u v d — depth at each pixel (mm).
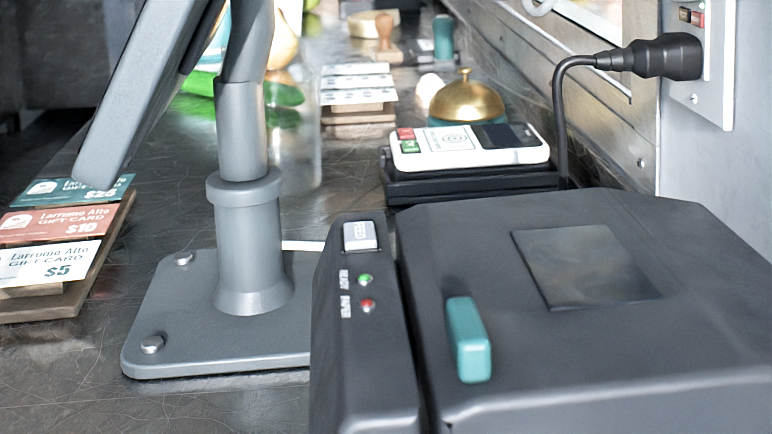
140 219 649
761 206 407
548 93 784
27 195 648
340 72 1010
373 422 224
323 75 1095
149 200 688
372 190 688
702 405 229
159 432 395
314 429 254
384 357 250
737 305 268
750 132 414
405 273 313
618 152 598
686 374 231
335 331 273
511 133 698
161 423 402
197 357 441
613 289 276
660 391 228
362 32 1329
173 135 863
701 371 231
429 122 833
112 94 350
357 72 1007
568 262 297
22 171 3436
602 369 235
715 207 457
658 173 530
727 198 442
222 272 492
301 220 634
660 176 532
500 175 655
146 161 785
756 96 406
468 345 231
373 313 276
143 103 352
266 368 441
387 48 1152
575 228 324
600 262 296
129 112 352
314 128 865
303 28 1446
